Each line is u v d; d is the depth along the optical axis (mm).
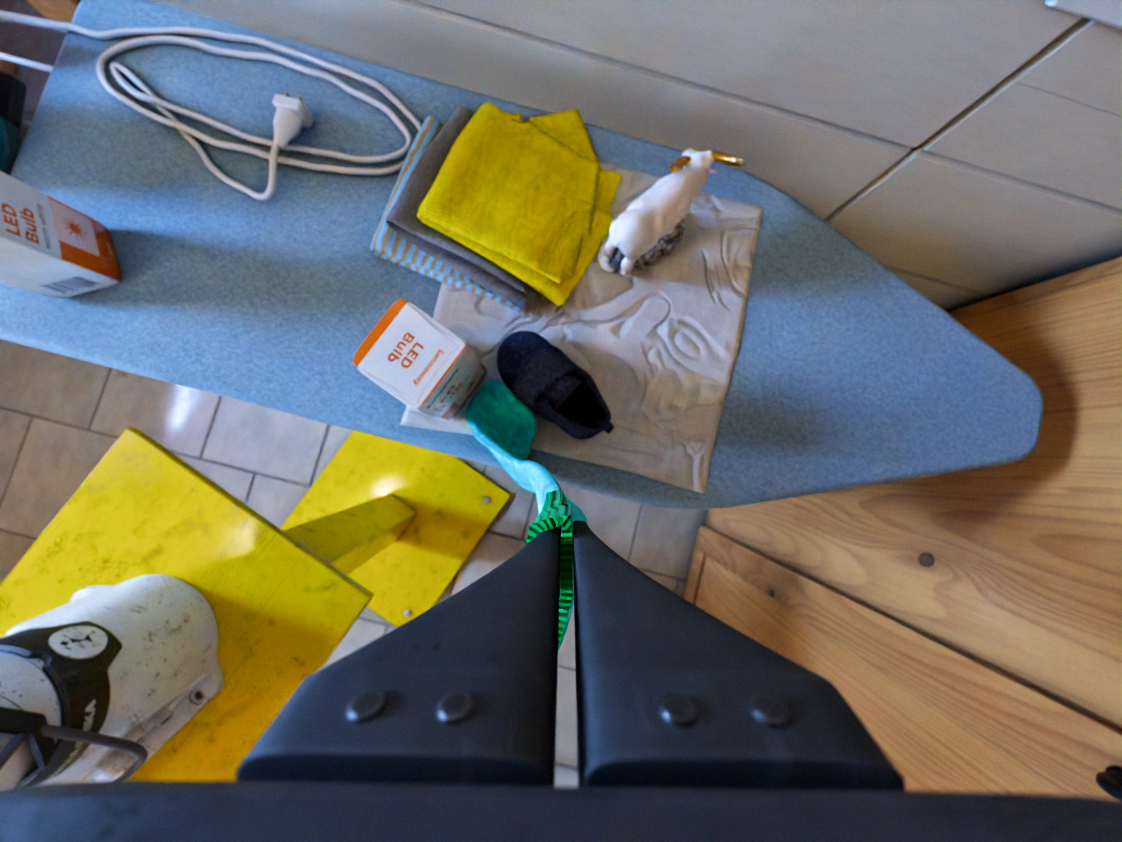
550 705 58
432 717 53
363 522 952
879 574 652
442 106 428
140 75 415
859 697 618
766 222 436
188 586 464
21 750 299
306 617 472
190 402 1247
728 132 445
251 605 470
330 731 51
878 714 582
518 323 415
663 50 376
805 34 334
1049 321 511
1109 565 405
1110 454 425
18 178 401
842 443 422
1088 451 443
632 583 86
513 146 403
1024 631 457
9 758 279
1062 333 494
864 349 431
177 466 476
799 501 887
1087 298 478
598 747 50
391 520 1067
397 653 64
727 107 417
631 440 411
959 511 558
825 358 428
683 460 412
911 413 428
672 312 423
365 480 1246
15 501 1200
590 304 420
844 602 679
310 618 472
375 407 402
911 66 337
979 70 327
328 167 411
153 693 394
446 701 54
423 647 65
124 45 411
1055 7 275
